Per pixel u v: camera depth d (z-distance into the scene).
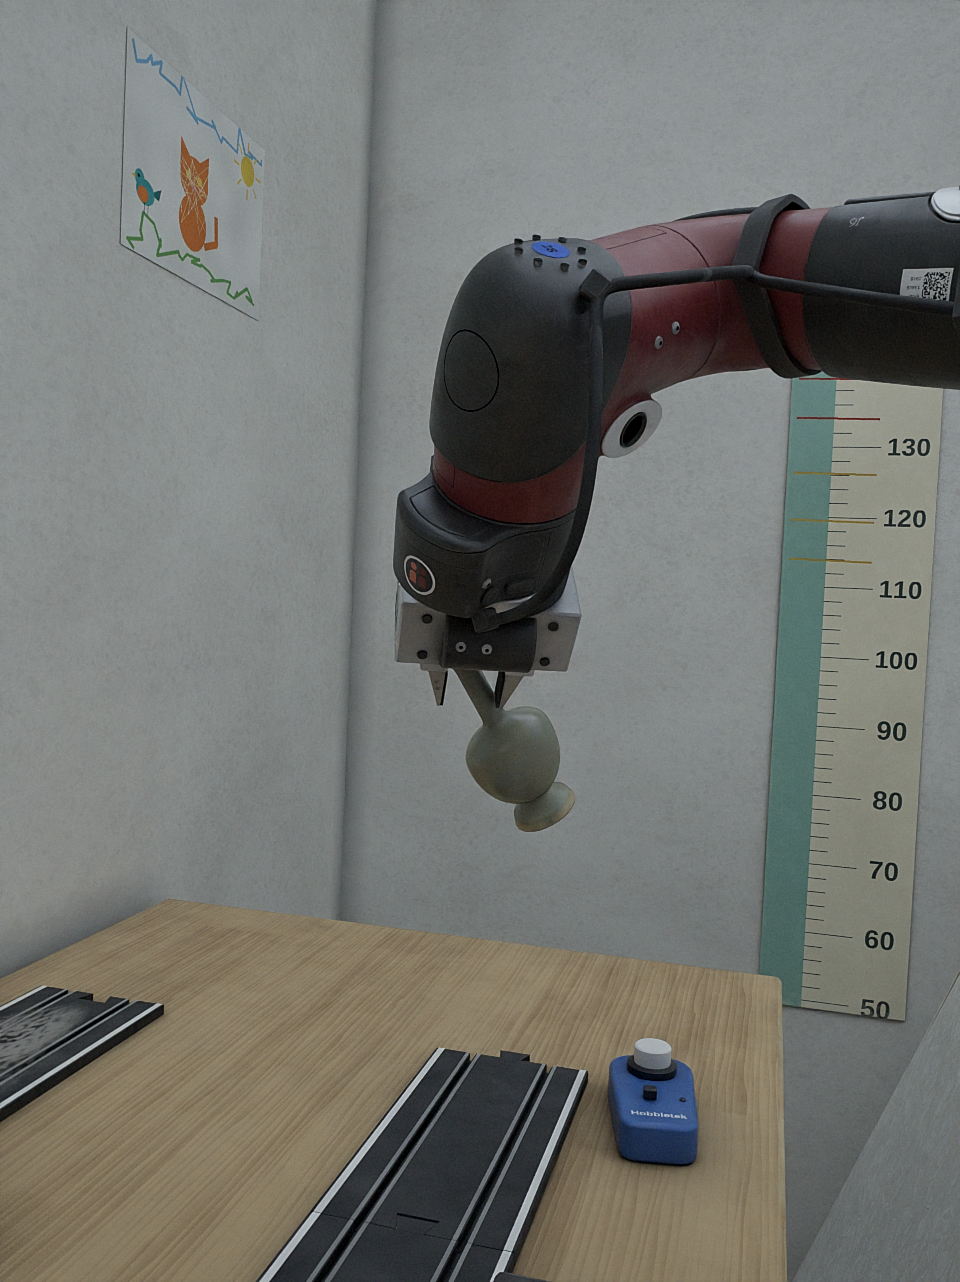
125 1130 0.680
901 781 1.505
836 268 0.515
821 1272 1.368
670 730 1.589
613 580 1.605
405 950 1.047
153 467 1.151
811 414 1.523
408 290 1.675
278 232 1.400
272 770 1.467
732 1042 0.861
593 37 1.592
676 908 1.593
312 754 1.594
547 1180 0.639
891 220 0.499
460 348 0.510
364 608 1.707
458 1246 0.569
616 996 0.950
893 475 1.498
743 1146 0.695
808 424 1.525
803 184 1.522
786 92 1.525
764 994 0.971
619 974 1.006
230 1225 0.584
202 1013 0.871
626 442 0.576
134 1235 0.571
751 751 1.560
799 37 1.519
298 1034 0.838
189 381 1.211
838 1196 1.427
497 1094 0.735
